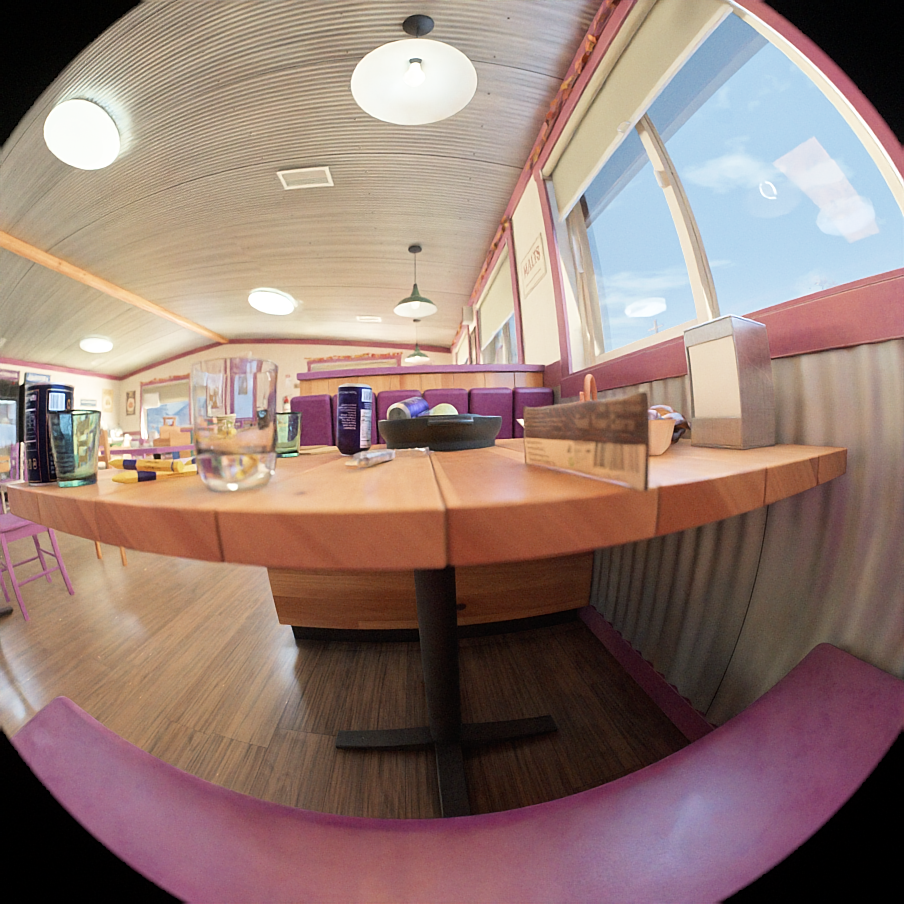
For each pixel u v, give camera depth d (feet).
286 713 2.139
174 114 2.132
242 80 2.086
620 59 1.503
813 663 0.583
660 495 0.641
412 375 4.925
